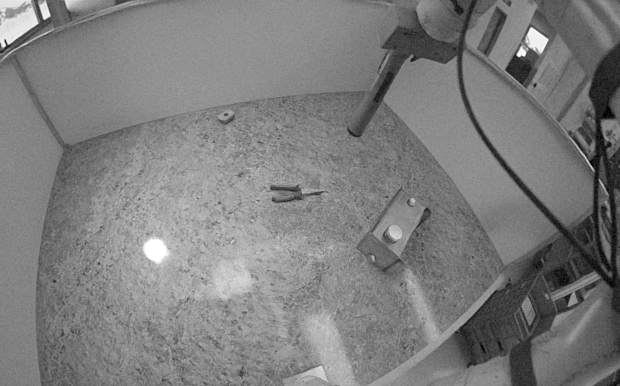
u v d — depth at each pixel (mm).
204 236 738
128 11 622
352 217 811
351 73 1218
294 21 884
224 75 1015
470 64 681
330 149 1005
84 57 677
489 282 651
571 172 358
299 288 659
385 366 515
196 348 537
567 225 382
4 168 490
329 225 788
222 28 825
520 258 597
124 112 965
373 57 1154
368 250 697
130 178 853
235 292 642
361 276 685
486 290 633
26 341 389
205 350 536
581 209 323
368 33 1014
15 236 504
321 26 934
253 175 895
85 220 726
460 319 582
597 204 54
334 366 524
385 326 589
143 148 951
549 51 1554
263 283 663
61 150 911
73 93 767
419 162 1010
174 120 1069
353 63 1161
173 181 857
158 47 793
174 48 824
